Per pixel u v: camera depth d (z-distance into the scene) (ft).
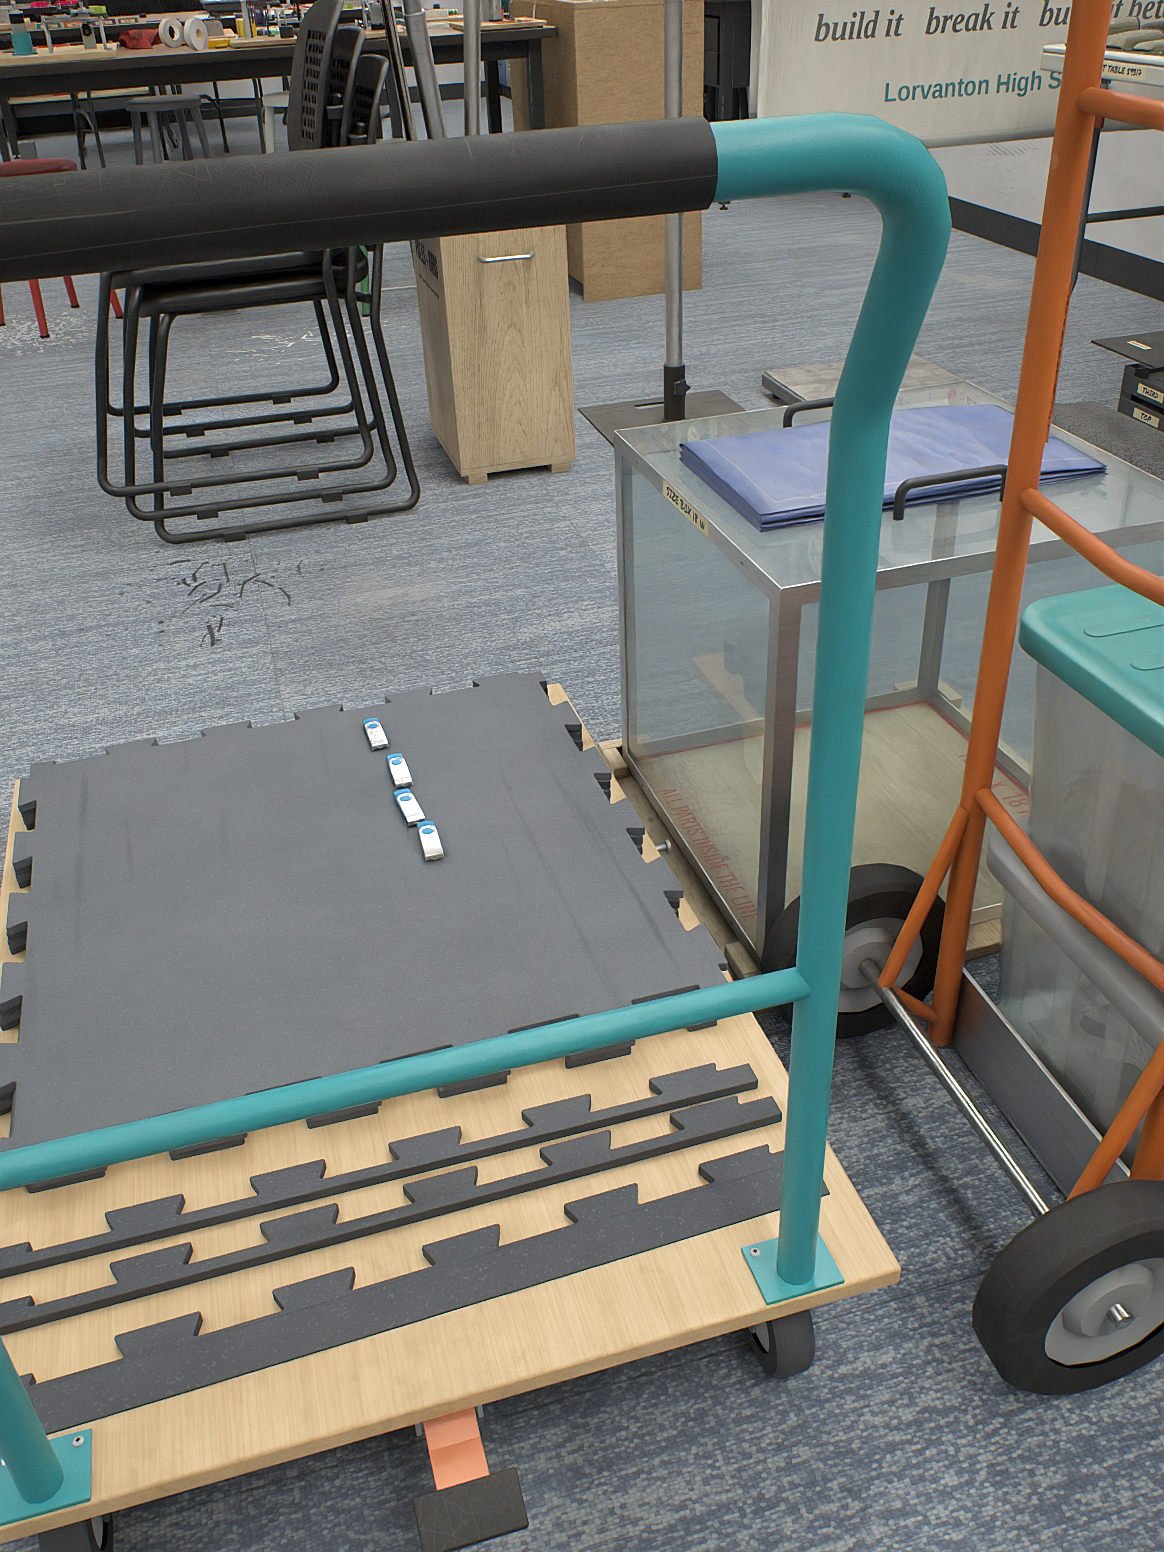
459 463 9.038
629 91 12.353
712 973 3.824
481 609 7.459
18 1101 3.518
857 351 1.894
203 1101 3.490
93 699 6.774
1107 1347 3.356
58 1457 2.807
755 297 13.134
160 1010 3.793
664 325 12.393
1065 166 2.961
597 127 1.517
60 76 11.350
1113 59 8.092
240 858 4.399
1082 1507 3.174
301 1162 3.471
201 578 7.987
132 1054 3.649
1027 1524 3.147
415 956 3.944
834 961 2.554
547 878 4.236
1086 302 12.451
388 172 1.448
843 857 2.419
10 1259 3.213
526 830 4.463
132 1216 3.307
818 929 2.505
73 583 8.009
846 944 4.296
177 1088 3.534
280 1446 2.822
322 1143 3.522
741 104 18.120
